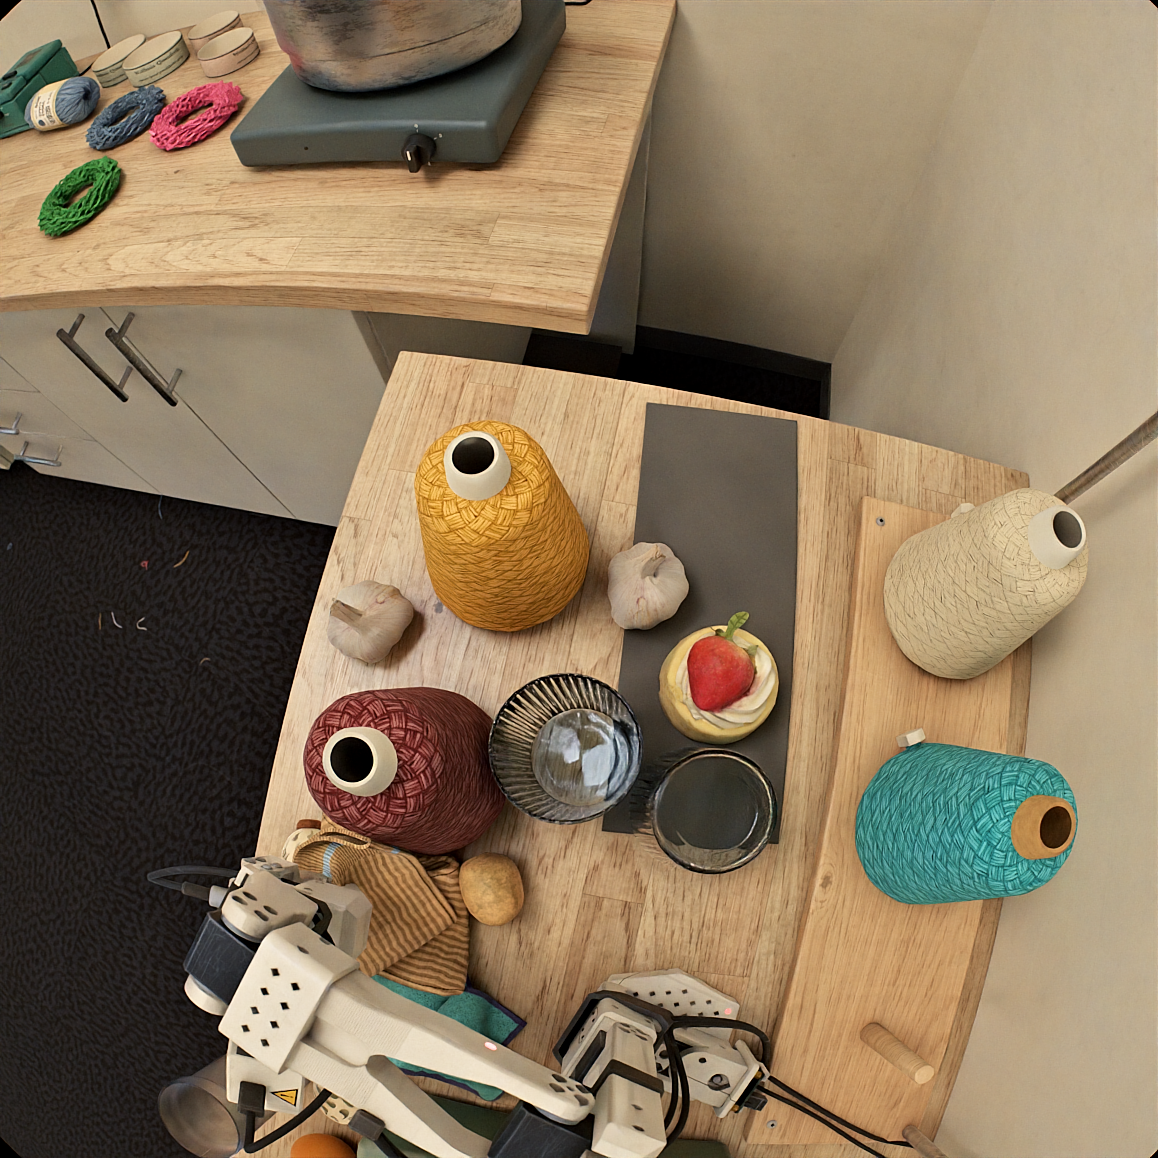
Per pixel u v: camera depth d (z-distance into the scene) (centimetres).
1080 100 40.3
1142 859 29.4
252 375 76.1
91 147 62.4
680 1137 38.8
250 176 58.2
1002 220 60.0
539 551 40.4
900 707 46.5
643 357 149.6
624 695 48.4
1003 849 29.3
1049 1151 24.8
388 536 52.5
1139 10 27.4
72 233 58.1
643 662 49.1
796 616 50.3
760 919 43.9
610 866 45.3
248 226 55.8
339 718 33.5
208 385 80.1
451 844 41.3
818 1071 38.8
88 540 139.4
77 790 122.1
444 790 34.3
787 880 44.7
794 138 88.3
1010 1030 35.6
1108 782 35.2
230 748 125.6
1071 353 46.9
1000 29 53.7
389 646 47.6
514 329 126.4
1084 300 44.4
